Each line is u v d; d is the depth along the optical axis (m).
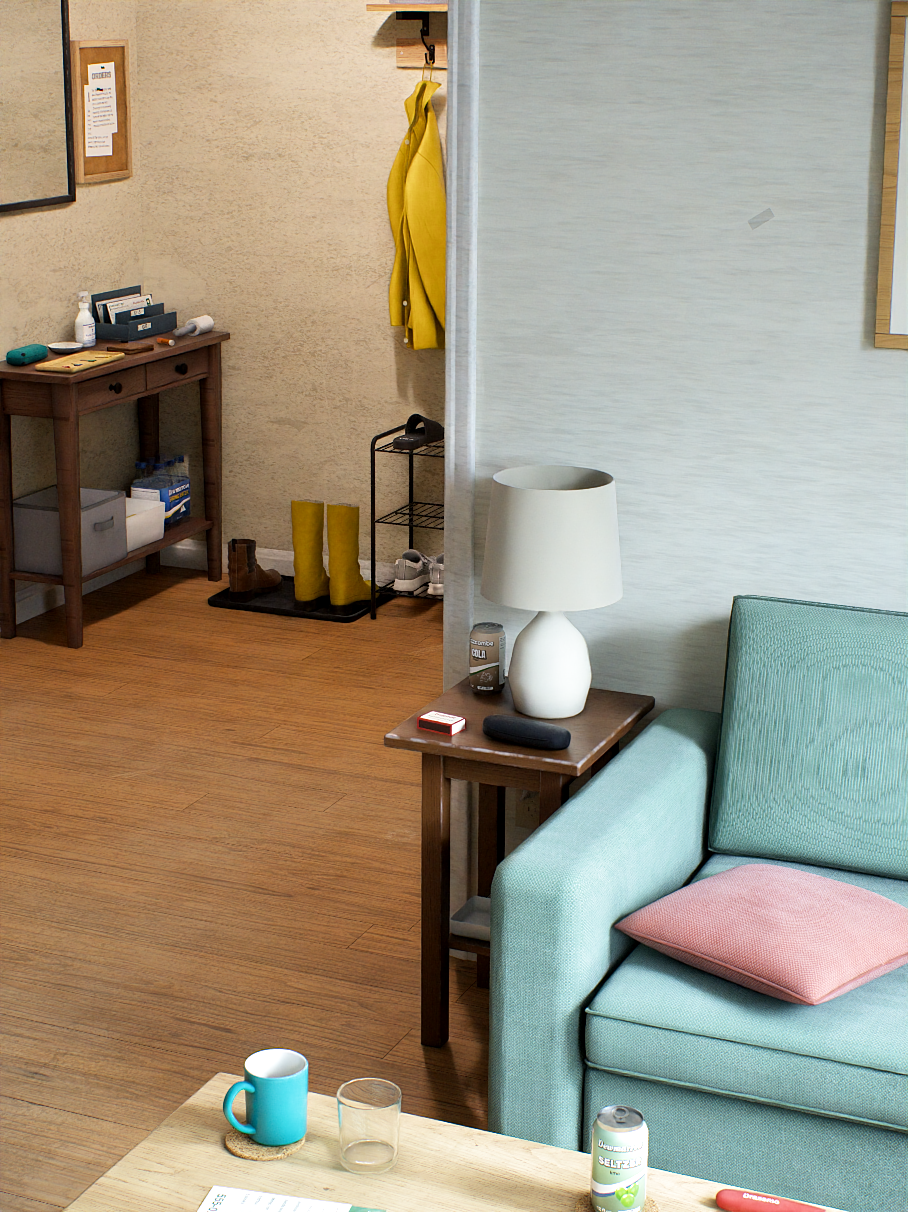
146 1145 2.705
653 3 3.654
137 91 6.796
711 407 3.788
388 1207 2.570
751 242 3.687
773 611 3.580
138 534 6.565
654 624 3.932
